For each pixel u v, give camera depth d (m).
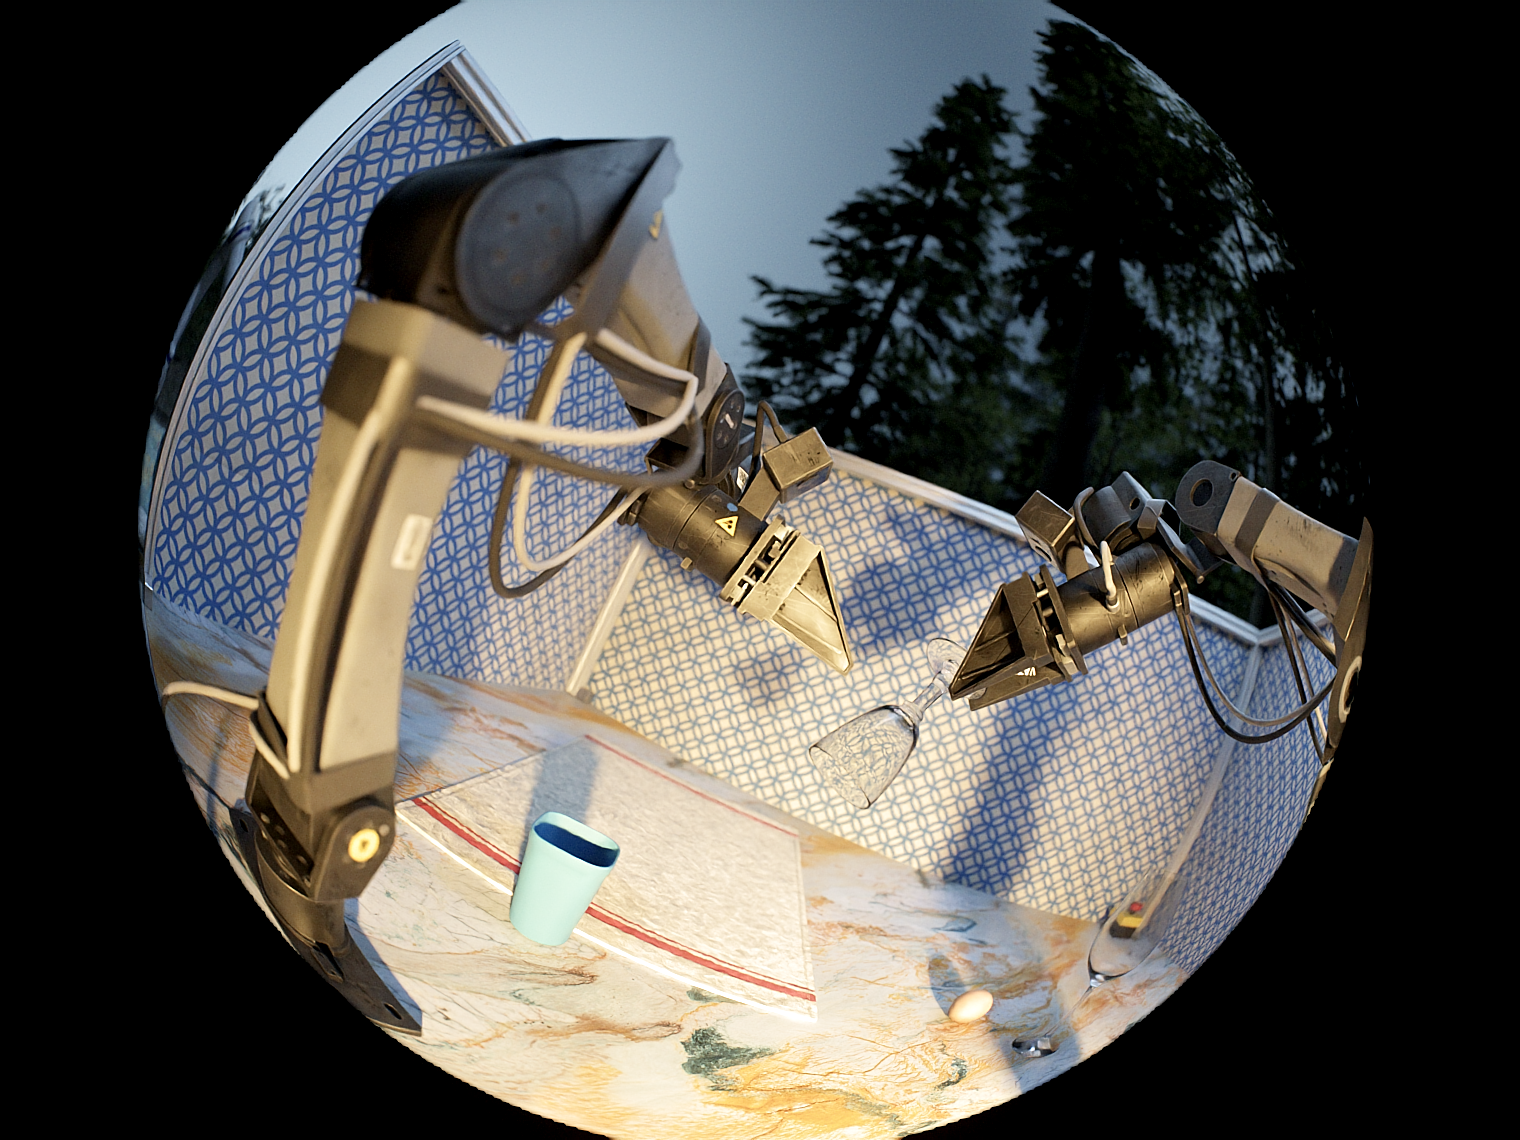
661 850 0.636
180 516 0.339
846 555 1.203
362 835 0.190
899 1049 0.325
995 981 0.511
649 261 0.258
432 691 0.764
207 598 0.406
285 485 0.499
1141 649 0.995
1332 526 3.064
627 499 0.427
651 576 1.293
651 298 0.275
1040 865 0.928
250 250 0.297
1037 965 0.578
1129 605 0.382
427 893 0.317
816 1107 0.215
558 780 0.702
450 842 0.407
